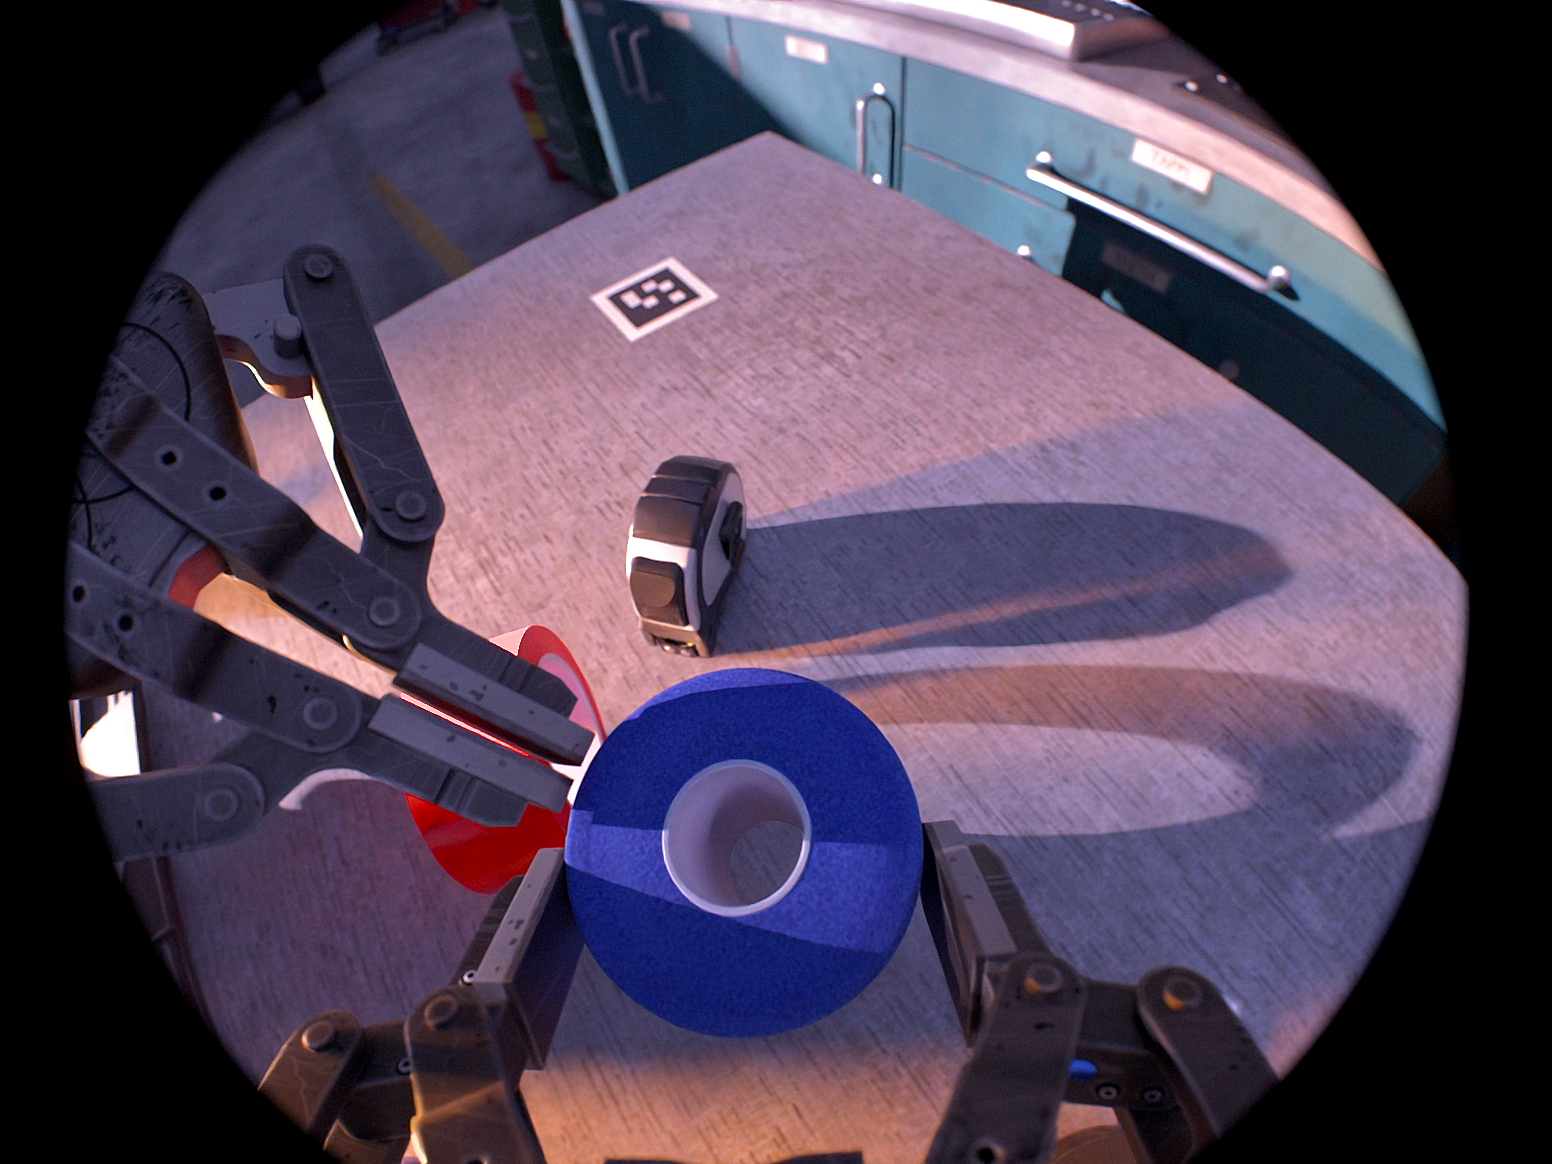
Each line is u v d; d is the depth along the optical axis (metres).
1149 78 0.571
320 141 3.455
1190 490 0.364
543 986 0.102
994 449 0.397
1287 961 0.238
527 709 0.110
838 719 0.126
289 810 0.331
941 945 0.111
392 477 0.101
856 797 0.117
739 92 1.054
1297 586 0.325
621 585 0.379
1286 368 0.615
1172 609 0.329
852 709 0.128
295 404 0.521
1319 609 0.316
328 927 0.297
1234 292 0.614
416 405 0.492
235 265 2.649
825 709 0.127
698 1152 0.235
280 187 3.127
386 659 0.100
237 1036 0.268
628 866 0.116
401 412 0.104
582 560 0.392
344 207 2.715
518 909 0.106
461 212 2.441
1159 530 0.354
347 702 0.091
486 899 0.297
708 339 0.483
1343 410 0.584
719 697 0.131
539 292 0.549
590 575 0.386
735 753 0.124
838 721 0.126
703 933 0.109
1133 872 0.269
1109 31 0.579
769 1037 0.256
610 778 0.125
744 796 0.148
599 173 2.133
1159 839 0.274
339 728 0.090
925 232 0.525
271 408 0.525
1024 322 0.453
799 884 0.111
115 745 0.337
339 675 0.372
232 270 2.625
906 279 0.493
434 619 0.106
